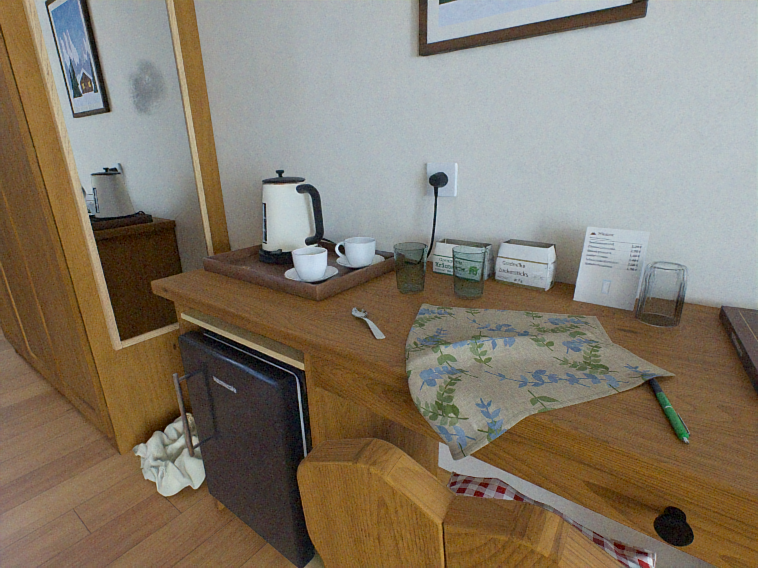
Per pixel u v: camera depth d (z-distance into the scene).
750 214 0.723
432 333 0.701
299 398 0.879
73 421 1.756
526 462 0.548
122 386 1.506
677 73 0.731
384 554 0.297
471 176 1.017
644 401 0.508
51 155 1.228
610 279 0.798
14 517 1.296
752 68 0.673
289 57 1.272
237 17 1.362
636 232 0.773
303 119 1.306
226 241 1.735
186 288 0.981
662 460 0.414
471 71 0.948
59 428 1.714
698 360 0.597
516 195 0.962
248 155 1.521
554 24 0.806
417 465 0.264
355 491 0.280
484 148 0.978
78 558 1.158
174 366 1.651
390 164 1.152
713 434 0.448
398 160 1.133
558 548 0.204
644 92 0.767
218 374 0.953
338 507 0.305
